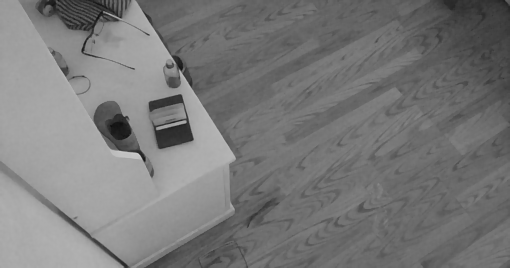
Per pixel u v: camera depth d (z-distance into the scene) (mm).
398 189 1667
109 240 1165
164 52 1278
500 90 1859
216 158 1148
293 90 1831
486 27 1994
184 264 1532
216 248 1532
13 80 547
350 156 1717
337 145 1734
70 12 1299
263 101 1805
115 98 1212
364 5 2026
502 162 1725
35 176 741
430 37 1962
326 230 1595
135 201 1052
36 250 649
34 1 1340
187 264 1532
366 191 1660
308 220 1608
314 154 1716
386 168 1700
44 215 797
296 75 1861
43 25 1305
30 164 706
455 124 1787
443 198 1657
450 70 1893
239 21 1968
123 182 936
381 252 1569
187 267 1528
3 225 571
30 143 664
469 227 1615
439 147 1743
